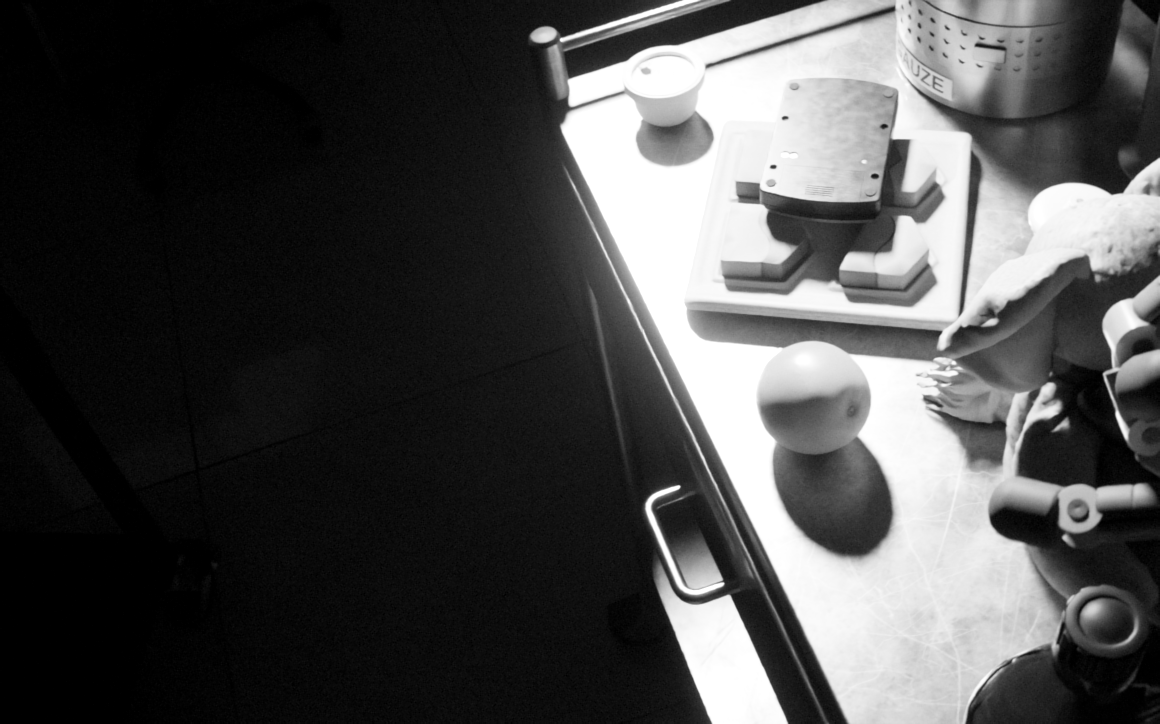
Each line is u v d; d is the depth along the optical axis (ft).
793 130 2.968
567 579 5.832
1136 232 2.035
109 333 7.220
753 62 3.419
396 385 6.681
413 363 6.757
